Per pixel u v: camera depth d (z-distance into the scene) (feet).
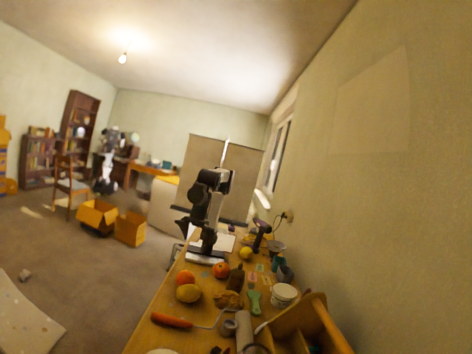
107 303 3.232
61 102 8.168
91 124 11.387
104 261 4.828
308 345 1.344
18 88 4.334
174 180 9.522
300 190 4.392
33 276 2.356
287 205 5.066
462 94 0.681
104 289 3.657
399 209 1.390
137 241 6.559
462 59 0.577
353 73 2.734
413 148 1.335
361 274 1.610
